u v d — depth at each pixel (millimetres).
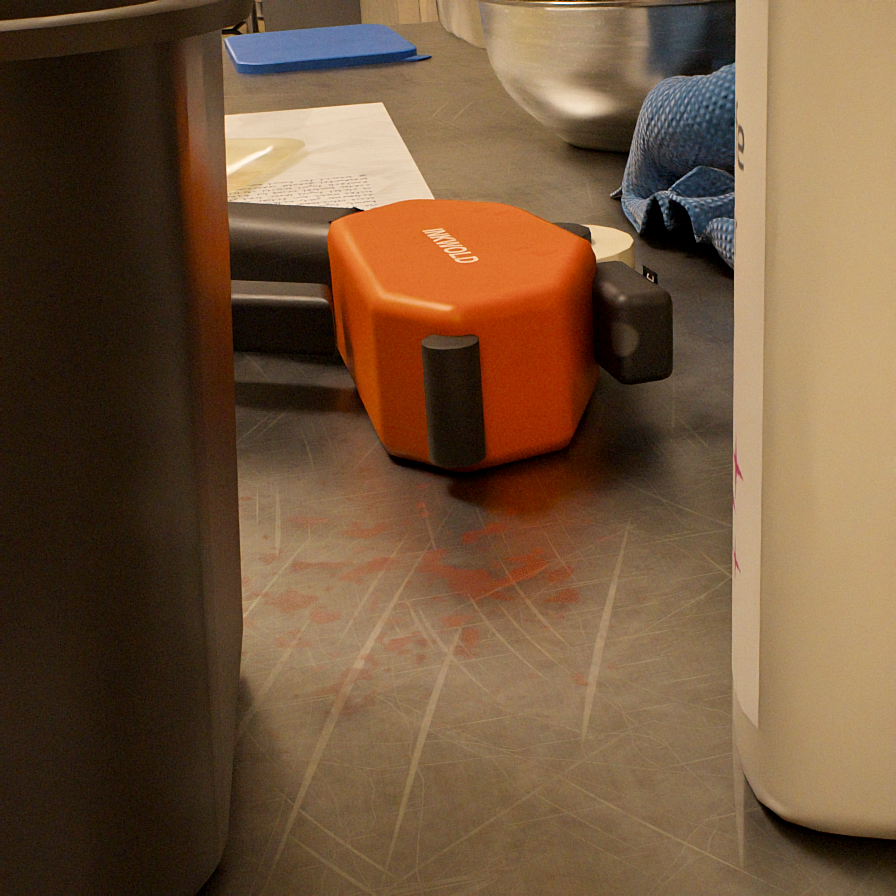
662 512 410
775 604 262
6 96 194
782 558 258
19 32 183
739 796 291
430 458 430
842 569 252
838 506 248
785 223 237
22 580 224
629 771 300
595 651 344
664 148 645
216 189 282
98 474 220
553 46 798
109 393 216
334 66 1228
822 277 236
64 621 228
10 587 224
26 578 224
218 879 277
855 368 239
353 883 274
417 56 1243
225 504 290
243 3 210
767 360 249
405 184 805
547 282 437
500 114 985
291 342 499
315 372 535
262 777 306
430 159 865
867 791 266
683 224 649
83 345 211
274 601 376
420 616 365
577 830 284
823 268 235
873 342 237
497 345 428
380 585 381
